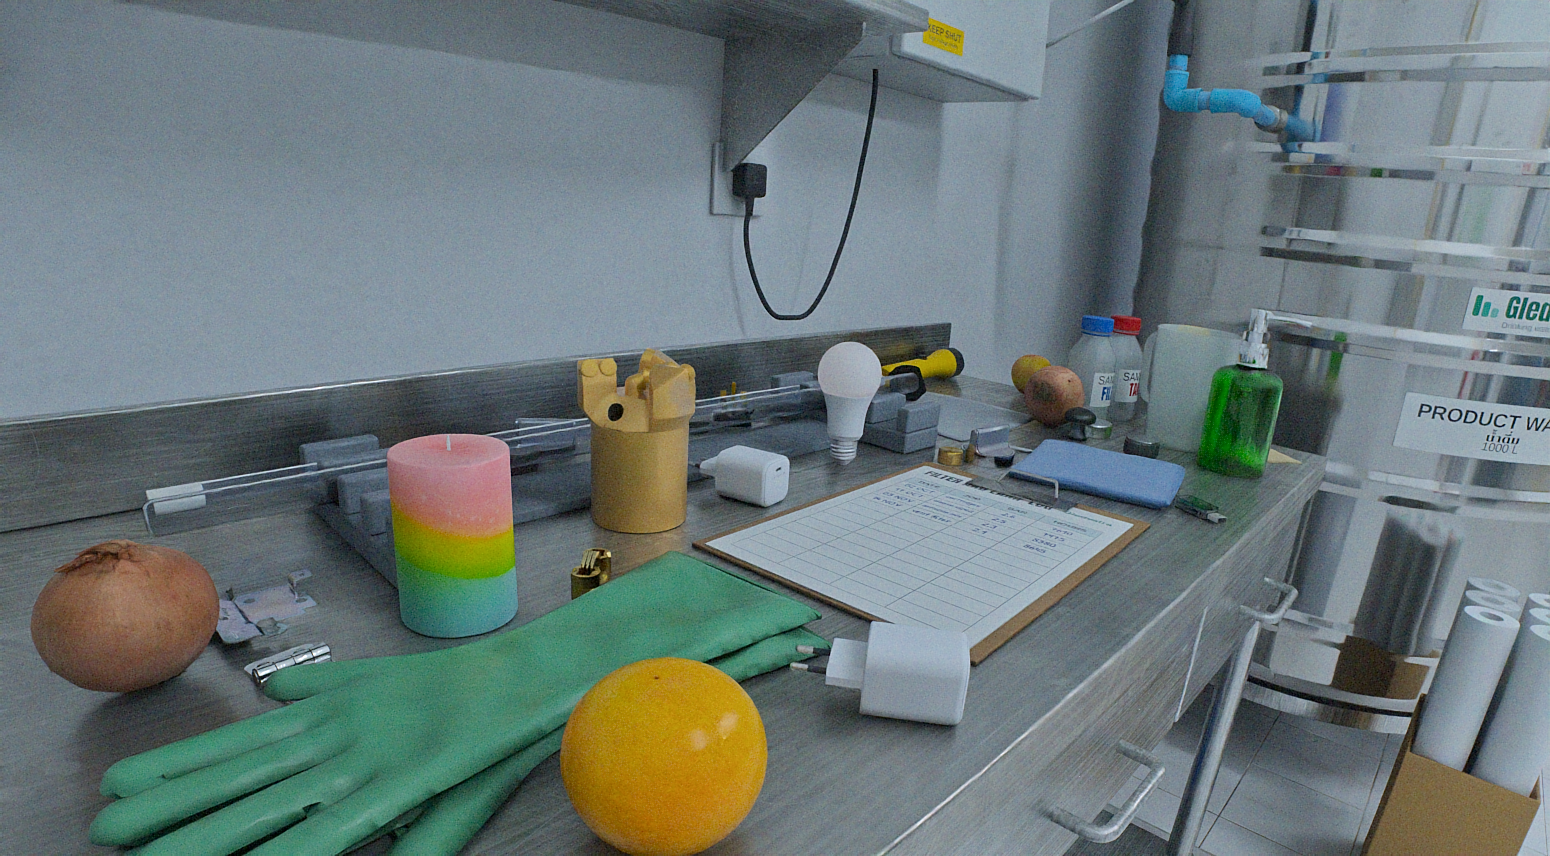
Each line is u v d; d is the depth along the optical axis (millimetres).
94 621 326
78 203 536
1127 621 515
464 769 312
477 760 317
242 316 632
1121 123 1711
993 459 826
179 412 581
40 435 521
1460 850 1003
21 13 493
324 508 578
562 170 812
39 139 513
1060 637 491
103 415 546
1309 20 1133
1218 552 639
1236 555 664
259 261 631
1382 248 1111
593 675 382
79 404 564
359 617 456
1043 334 1662
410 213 713
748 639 433
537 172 793
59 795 298
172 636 346
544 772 344
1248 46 1227
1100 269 1796
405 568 436
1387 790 1140
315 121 634
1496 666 959
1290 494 810
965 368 1468
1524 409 1087
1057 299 1672
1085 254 1722
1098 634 496
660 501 607
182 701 363
